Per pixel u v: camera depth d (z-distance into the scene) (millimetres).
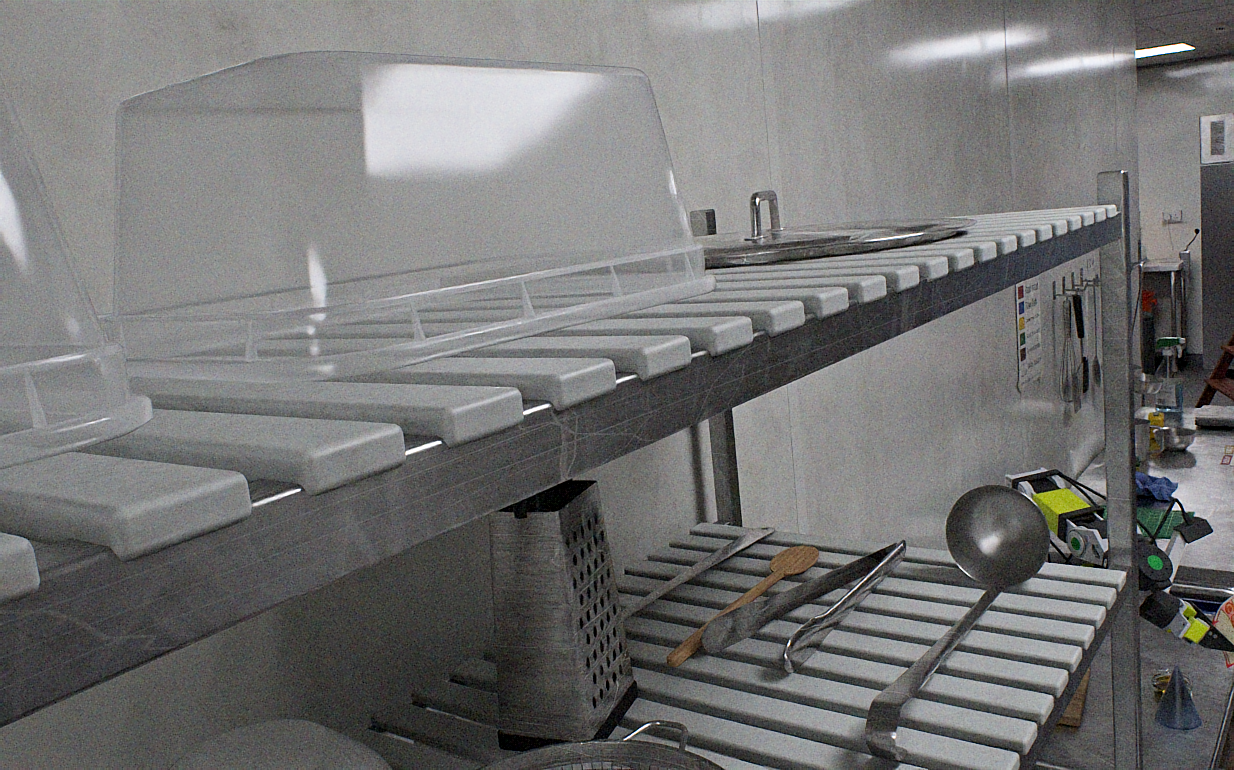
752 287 544
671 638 989
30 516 233
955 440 2200
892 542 1926
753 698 855
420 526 280
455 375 348
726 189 1429
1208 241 7731
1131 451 1047
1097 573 1035
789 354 451
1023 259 738
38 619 200
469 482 294
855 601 996
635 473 1263
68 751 722
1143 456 3140
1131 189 3667
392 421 298
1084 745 1724
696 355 391
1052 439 2840
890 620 977
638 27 1257
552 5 1128
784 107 1562
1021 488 1774
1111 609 990
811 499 1652
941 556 1124
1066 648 884
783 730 815
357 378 378
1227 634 1581
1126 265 1016
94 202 732
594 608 880
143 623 217
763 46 1505
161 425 306
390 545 271
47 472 255
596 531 835
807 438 1638
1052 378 2832
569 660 784
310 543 251
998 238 698
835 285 515
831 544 1197
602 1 1200
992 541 1064
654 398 368
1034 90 2656
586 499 823
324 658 896
